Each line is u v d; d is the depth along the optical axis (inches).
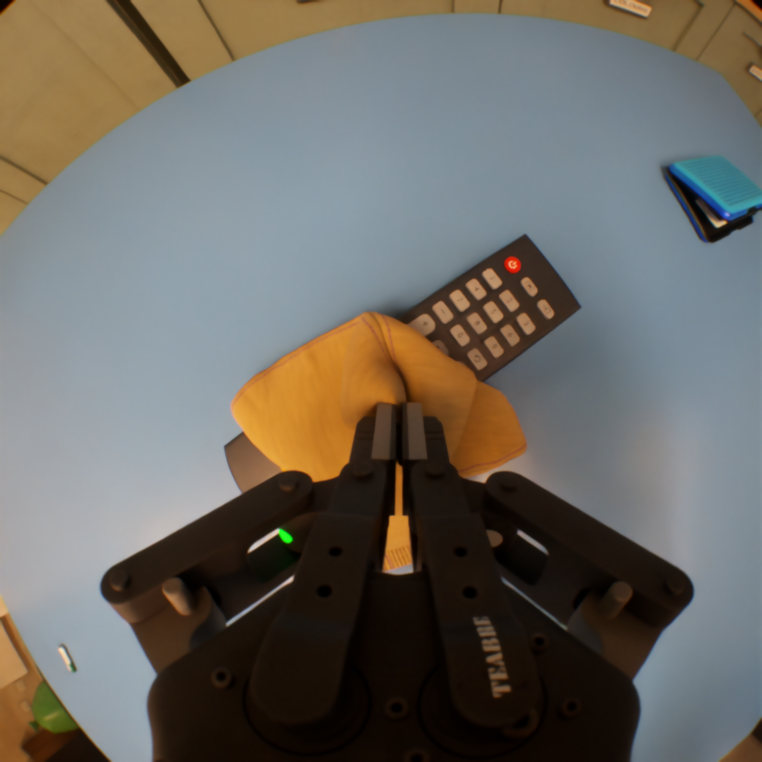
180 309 8.12
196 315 8.06
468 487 3.49
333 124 7.96
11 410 8.92
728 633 6.10
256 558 3.29
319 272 7.80
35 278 9.00
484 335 6.50
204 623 2.11
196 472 7.92
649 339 7.05
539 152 7.44
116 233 8.52
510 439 6.39
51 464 8.52
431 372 5.61
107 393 8.28
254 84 8.32
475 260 7.50
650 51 7.04
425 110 7.75
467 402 6.10
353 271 7.73
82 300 8.56
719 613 6.28
